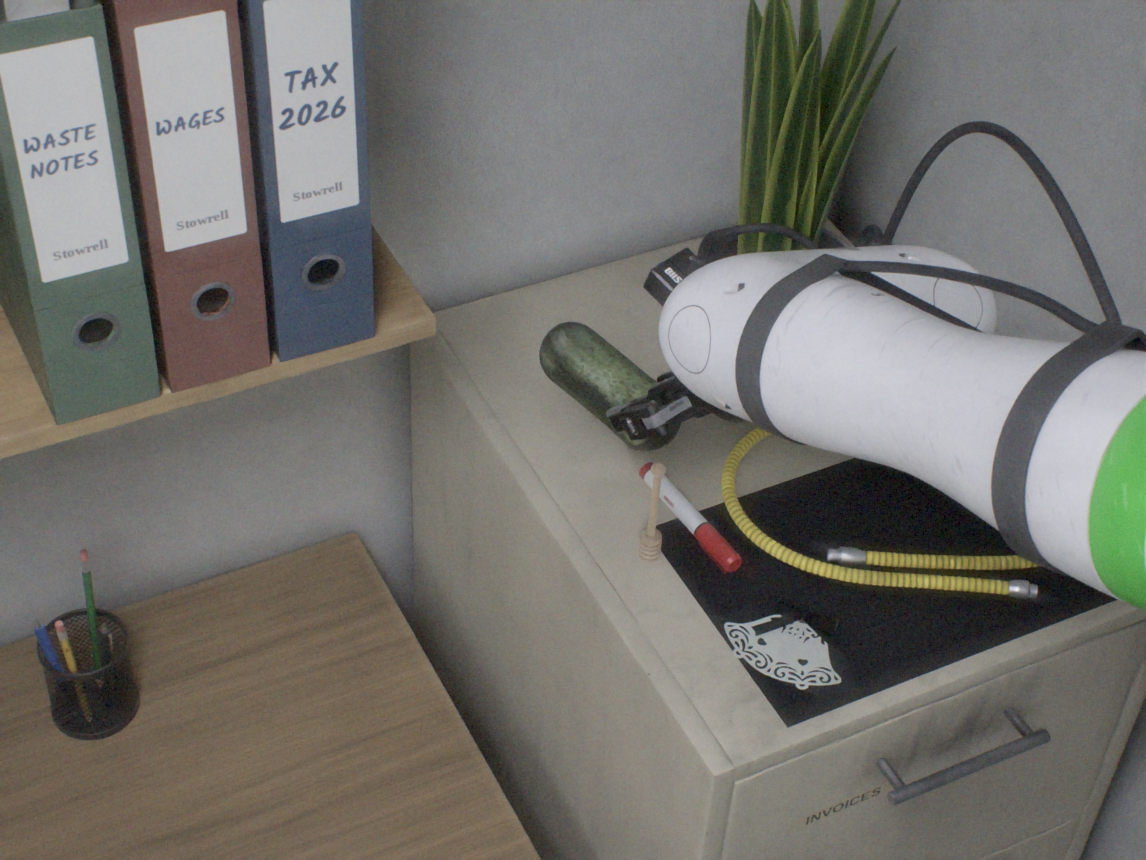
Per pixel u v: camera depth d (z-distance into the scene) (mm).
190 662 1861
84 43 1139
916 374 1023
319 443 1892
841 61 1588
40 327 1260
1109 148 1604
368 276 1364
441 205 1760
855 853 1662
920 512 1672
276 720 1814
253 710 1822
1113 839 1904
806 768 1519
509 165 1767
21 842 1706
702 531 1620
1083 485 904
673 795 1548
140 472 1805
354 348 1408
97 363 1302
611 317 1848
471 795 1762
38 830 1716
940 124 1812
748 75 1578
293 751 1789
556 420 1737
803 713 1503
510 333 1823
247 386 1383
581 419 1739
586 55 1724
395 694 1843
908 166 1881
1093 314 1686
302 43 1209
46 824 1720
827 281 1116
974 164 1781
